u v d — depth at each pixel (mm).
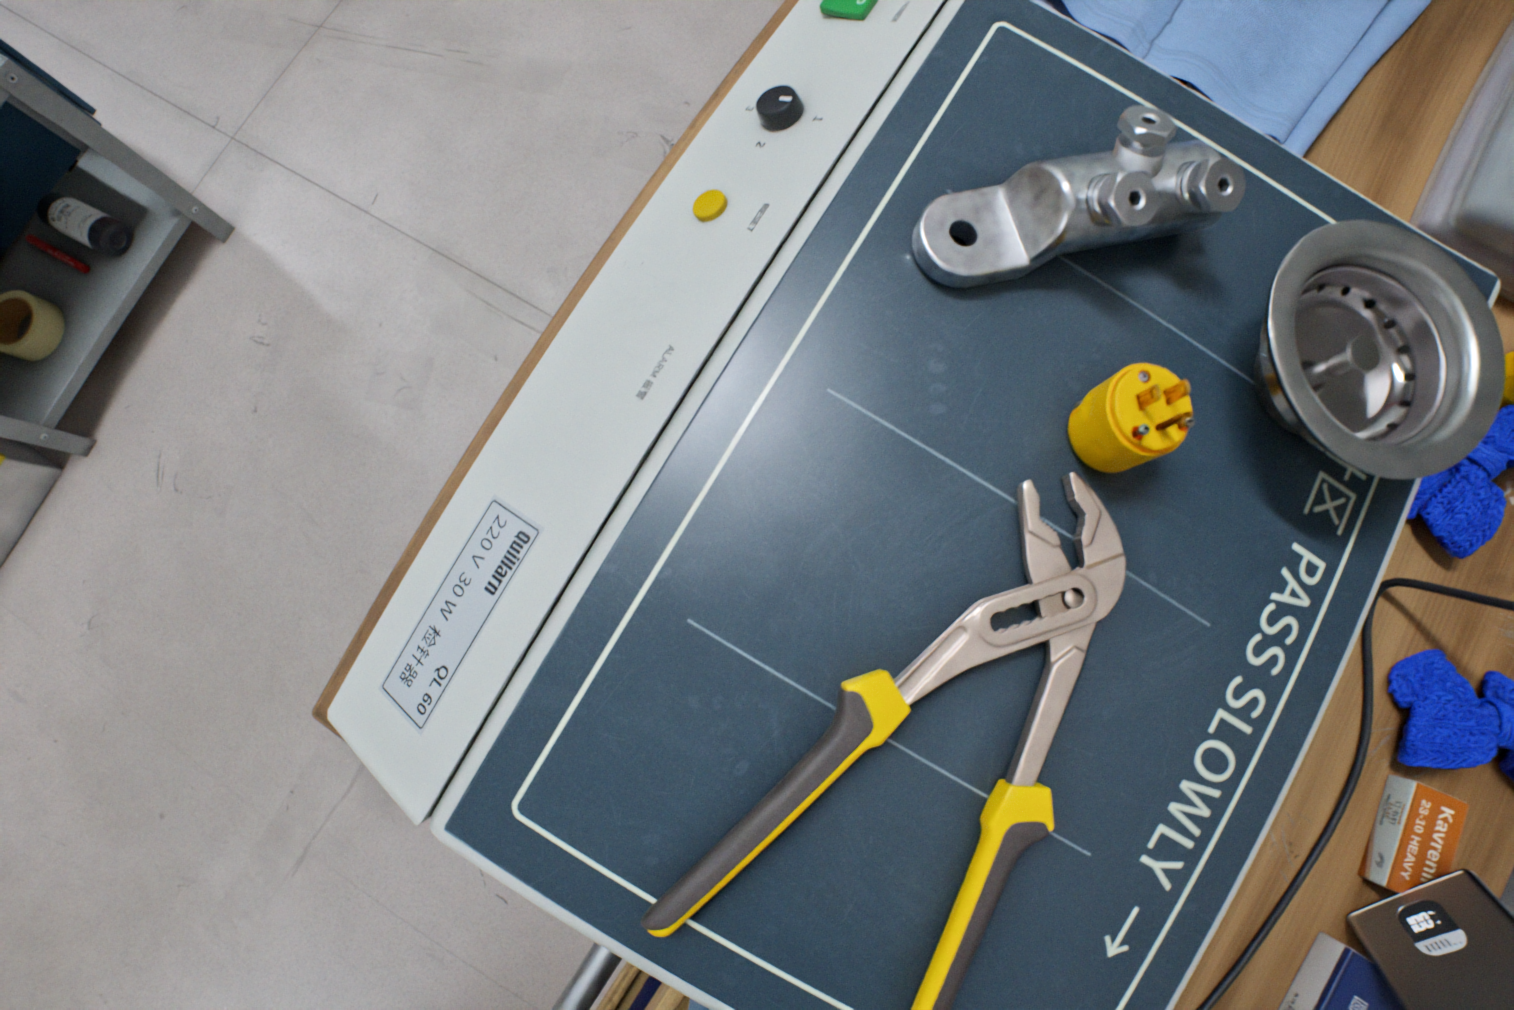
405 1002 1130
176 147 1335
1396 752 402
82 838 1165
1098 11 459
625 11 1357
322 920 1148
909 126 362
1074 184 308
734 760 325
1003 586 333
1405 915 366
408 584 379
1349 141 455
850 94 377
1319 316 321
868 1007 310
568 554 343
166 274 1299
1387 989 363
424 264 1292
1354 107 458
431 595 369
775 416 344
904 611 332
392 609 377
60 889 1154
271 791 1176
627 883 318
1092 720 325
